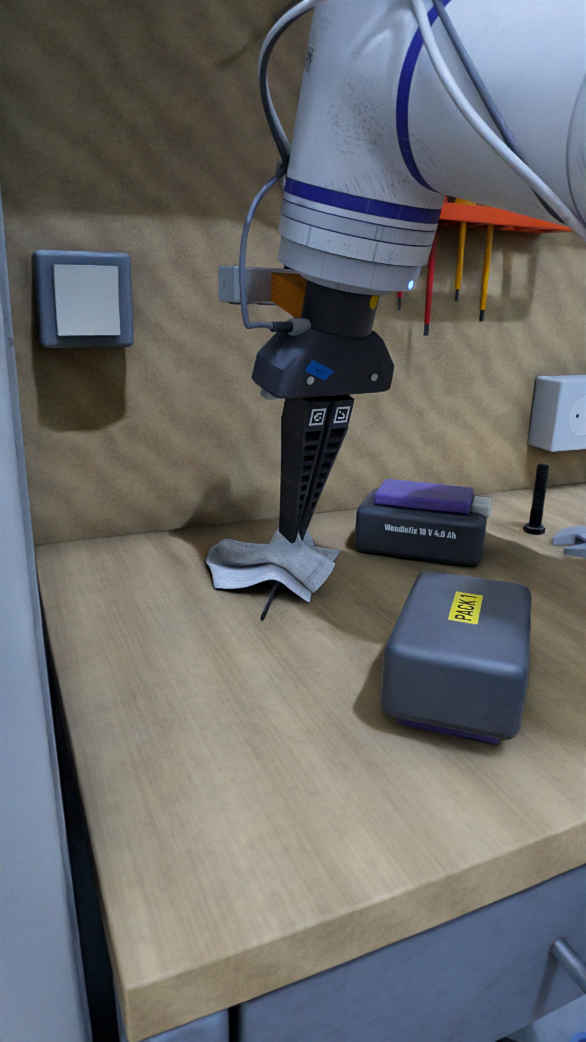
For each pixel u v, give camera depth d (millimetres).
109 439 631
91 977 773
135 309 605
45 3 509
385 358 486
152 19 541
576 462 879
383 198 384
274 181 428
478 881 293
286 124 609
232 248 623
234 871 282
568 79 271
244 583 541
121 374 617
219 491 691
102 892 270
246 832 303
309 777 339
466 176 334
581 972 330
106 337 565
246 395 672
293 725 380
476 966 323
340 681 424
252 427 684
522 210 332
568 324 807
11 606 214
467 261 726
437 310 729
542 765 350
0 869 240
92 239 574
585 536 655
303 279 499
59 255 532
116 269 543
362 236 394
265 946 252
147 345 619
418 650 349
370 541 621
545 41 278
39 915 252
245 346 656
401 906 277
